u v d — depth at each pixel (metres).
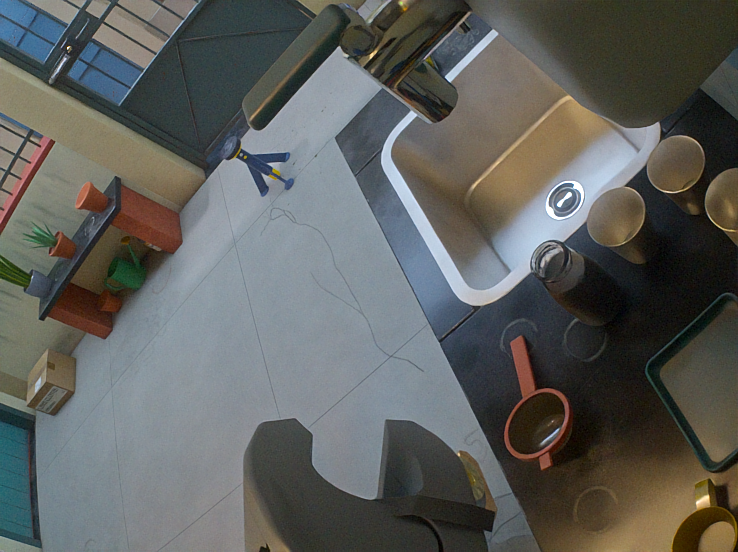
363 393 2.173
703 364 0.613
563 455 0.697
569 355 0.742
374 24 0.237
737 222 0.638
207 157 3.763
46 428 4.120
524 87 1.123
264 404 2.517
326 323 2.442
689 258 0.673
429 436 0.263
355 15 0.233
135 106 3.330
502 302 0.842
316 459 2.205
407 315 2.169
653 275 0.700
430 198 1.101
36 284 3.512
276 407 2.459
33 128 3.090
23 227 3.459
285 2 3.176
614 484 0.638
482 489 1.388
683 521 0.510
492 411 0.788
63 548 3.353
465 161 1.199
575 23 0.151
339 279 2.486
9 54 2.854
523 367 0.758
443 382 1.958
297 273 2.689
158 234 3.467
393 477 0.259
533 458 0.666
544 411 0.737
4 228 3.421
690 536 0.525
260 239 2.991
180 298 3.331
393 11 0.233
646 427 0.638
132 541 2.834
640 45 0.157
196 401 2.866
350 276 2.448
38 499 3.854
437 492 0.216
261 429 0.264
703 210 0.673
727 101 0.657
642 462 0.625
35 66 2.959
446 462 0.236
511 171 1.181
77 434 3.691
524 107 1.151
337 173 2.762
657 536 0.576
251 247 3.020
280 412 2.432
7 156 4.857
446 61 1.114
